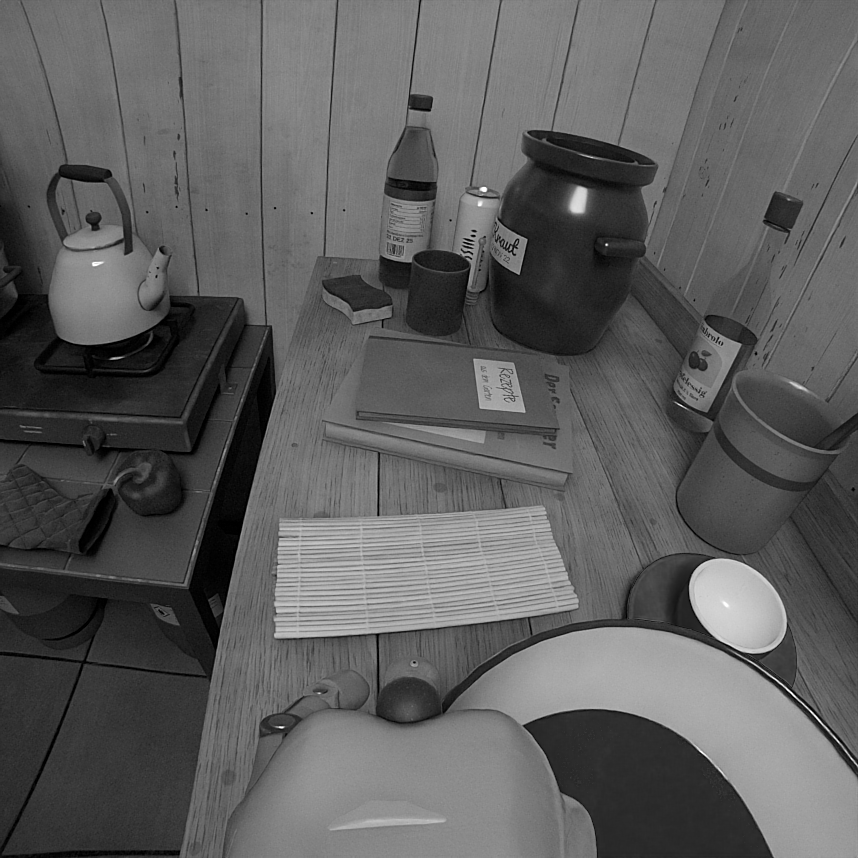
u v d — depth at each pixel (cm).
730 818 26.3
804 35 52.8
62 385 66.1
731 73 66.0
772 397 48.9
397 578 41.8
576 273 63.6
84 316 63.4
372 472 51.8
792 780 25.6
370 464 52.6
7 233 80.9
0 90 66.7
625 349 78.3
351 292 75.2
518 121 78.3
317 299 77.9
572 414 63.4
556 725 30.7
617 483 54.9
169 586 54.3
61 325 64.6
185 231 85.7
